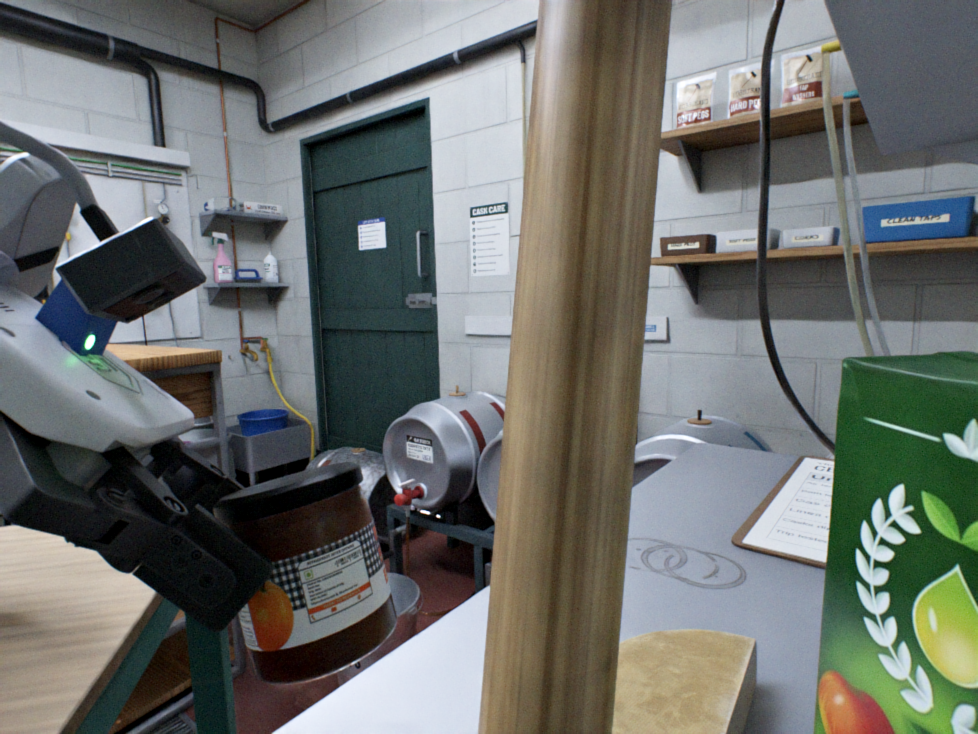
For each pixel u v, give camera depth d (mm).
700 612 377
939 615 133
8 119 2398
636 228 90
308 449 3264
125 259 222
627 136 88
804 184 1628
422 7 2441
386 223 2818
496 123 2268
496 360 2412
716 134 1592
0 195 237
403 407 2901
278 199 3279
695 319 1868
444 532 2018
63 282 223
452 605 2029
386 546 2525
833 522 169
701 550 465
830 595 172
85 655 424
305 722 288
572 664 87
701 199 1811
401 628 1540
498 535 96
